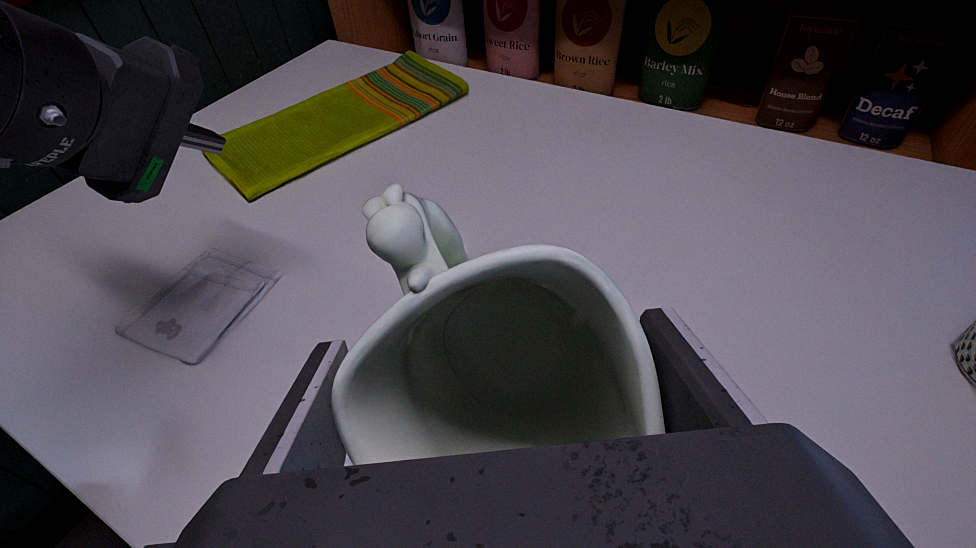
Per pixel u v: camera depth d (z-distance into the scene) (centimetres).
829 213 53.3
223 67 104.4
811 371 40.5
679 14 97.1
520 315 21.8
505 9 112.0
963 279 46.1
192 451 38.8
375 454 13.1
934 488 33.8
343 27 112.2
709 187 57.4
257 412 40.8
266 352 44.9
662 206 55.6
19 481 92.8
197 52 98.8
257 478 8.0
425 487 7.5
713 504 6.9
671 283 47.8
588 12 102.5
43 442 40.1
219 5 99.9
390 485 7.6
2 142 27.2
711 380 10.8
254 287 49.3
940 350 41.1
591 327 14.2
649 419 12.4
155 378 43.7
